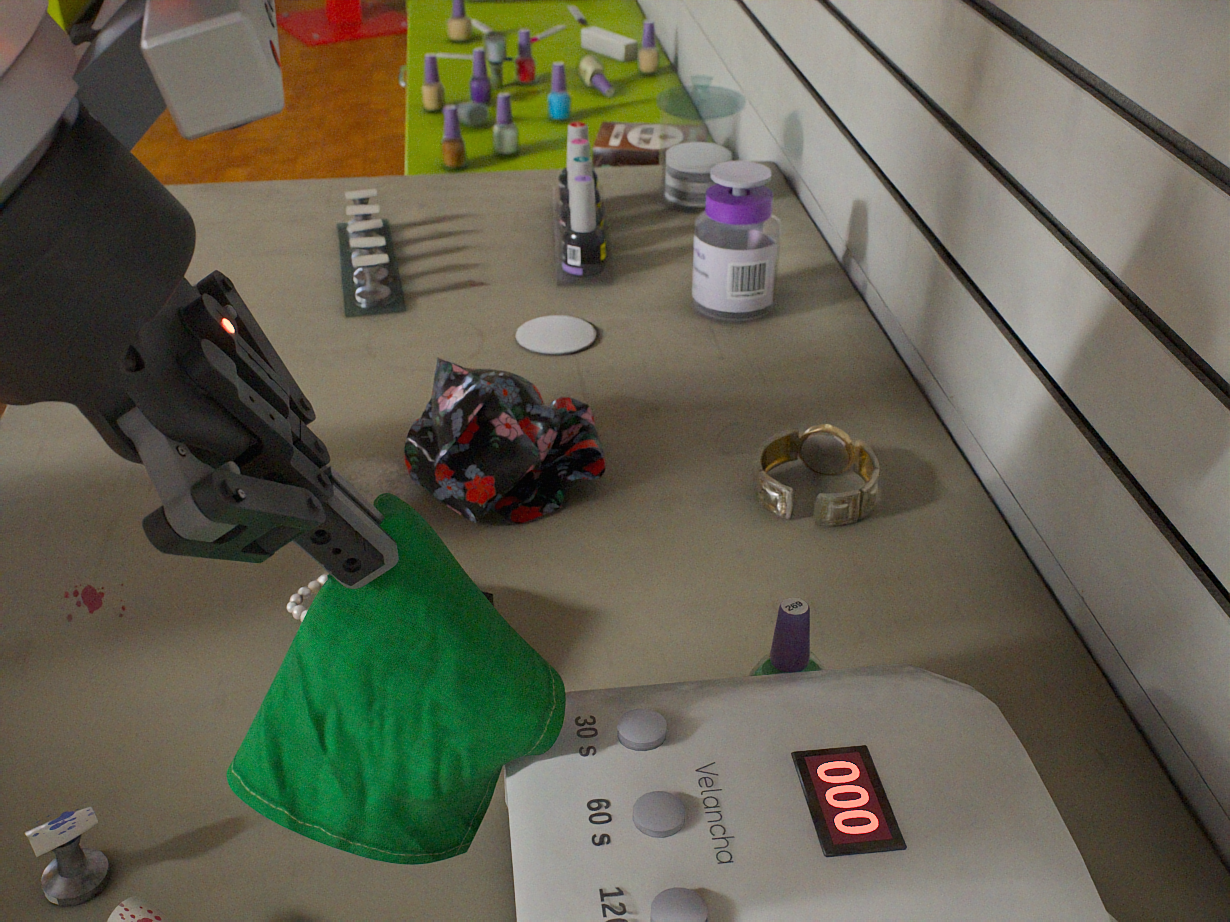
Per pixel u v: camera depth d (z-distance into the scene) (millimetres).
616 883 428
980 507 773
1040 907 424
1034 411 720
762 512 767
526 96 1671
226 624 681
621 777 467
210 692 639
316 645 465
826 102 1124
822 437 783
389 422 850
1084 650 667
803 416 858
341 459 813
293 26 4968
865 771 467
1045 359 702
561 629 679
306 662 467
